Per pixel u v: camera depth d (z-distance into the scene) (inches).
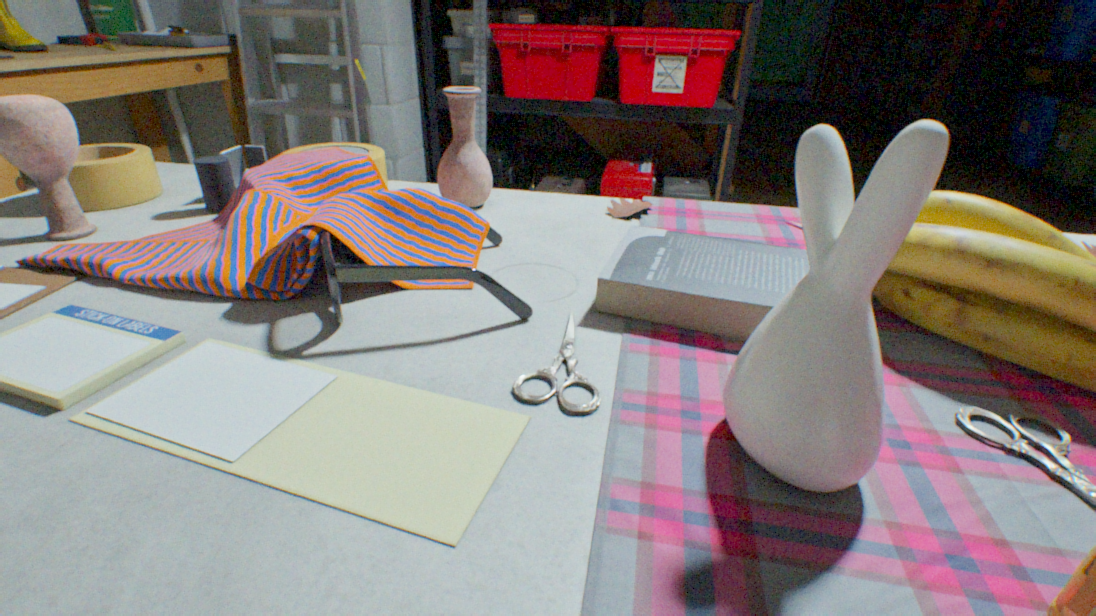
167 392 12.04
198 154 91.96
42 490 9.66
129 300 15.86
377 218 17.46
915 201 7.51
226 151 23.44
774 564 8.60
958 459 10.75
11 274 16.92
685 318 14.78
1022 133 141.36
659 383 12.76
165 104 88.89
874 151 175.47
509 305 14.96
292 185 21.18
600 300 15.46
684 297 14.53
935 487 10.10
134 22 77.76
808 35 259.34
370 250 16.37
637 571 8.45
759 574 8.44
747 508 9.57
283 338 14.23
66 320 14.17
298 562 8.52
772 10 257.46
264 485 9.87
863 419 8.91
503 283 17.37
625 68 78.63
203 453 10.49
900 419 11.79
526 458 10.60
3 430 10.98
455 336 14.50
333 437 10.96
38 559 8.47
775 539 9.02
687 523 9.26
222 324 14.79
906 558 8.75
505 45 80.23
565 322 15.27
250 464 10.27
